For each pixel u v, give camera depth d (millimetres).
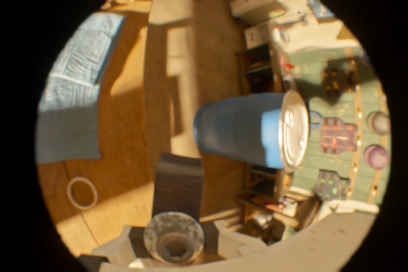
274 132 631
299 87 1284
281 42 1132
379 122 554
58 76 102
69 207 131
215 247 74
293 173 1503
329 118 1030
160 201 75
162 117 1010
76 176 144
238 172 1583
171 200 77
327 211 1163
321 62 1001
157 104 973
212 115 978
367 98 703
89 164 159
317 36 928
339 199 962
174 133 1084
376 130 607
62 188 126
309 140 1308
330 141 1025
